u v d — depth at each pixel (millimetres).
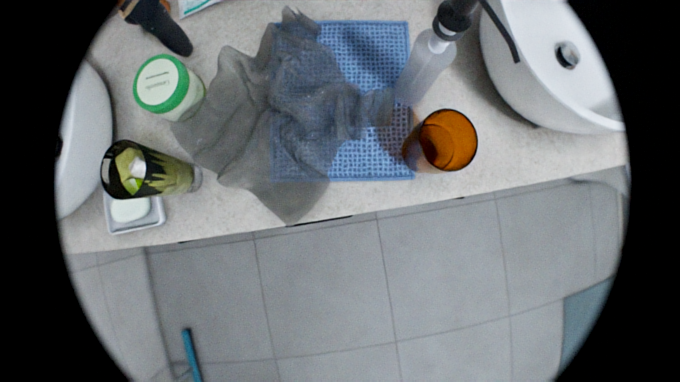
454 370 1151
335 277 1178
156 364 1060
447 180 398
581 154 399
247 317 1169
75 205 342
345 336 1163
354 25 408
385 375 1152
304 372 1154
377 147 398
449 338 1160
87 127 307
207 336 1164
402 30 408
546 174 398
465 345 1158
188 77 351
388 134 399
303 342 1162
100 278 880
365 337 1163
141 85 338
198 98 383
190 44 389
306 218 396
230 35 411
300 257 1183
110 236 395
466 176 398
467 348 1157
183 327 1166
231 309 1171
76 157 294
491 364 1151
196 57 410
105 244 394
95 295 829
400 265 1179
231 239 1188
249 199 397
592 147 400
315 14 413
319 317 1168
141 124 404
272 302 1173
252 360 1158
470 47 409
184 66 349
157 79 338
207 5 405
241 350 1161
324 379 1152
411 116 400
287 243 1186
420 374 1152
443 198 397
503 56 310
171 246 1187
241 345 1162
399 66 405
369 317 1168
